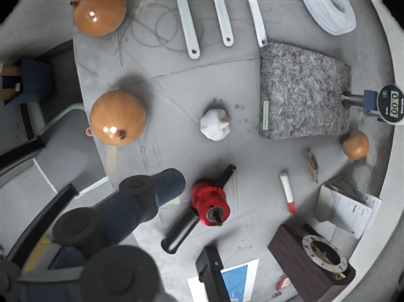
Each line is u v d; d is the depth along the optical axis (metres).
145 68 0.224
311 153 0.323
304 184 0.372
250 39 0.237
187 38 0.214
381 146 0.323
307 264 0.285
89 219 0.050
